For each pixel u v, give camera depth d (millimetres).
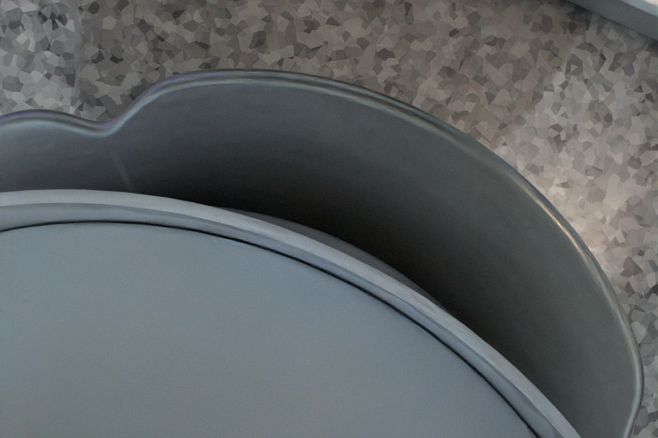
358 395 118
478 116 295
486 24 297
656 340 298
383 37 293
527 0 299
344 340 118
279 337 118
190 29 287
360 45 292
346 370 118
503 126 296
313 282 118
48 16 283
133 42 285
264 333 118
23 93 281
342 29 292
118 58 285
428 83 294
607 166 299
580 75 299
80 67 283
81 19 284
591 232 297
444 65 295
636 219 299
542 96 298
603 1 290
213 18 288
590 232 297
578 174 298
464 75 295
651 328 298
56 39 283
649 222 299
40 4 283
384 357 118
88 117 283
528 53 298
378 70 293
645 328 298
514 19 298
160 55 286
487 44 297
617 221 298
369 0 293
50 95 282
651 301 298
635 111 301
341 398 118
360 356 118
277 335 118
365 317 118
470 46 296
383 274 110
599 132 299
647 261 299
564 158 298
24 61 282
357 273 110
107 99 284
